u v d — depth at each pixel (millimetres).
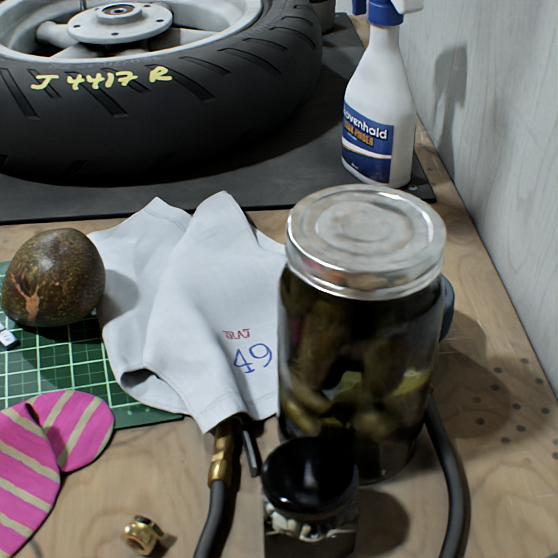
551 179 581
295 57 836
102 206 778
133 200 786
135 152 772
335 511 439
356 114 774
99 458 542
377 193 480
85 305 604
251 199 786
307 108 942
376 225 453
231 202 746
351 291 426
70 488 520
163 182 812
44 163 779
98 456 543
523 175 637
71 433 552
